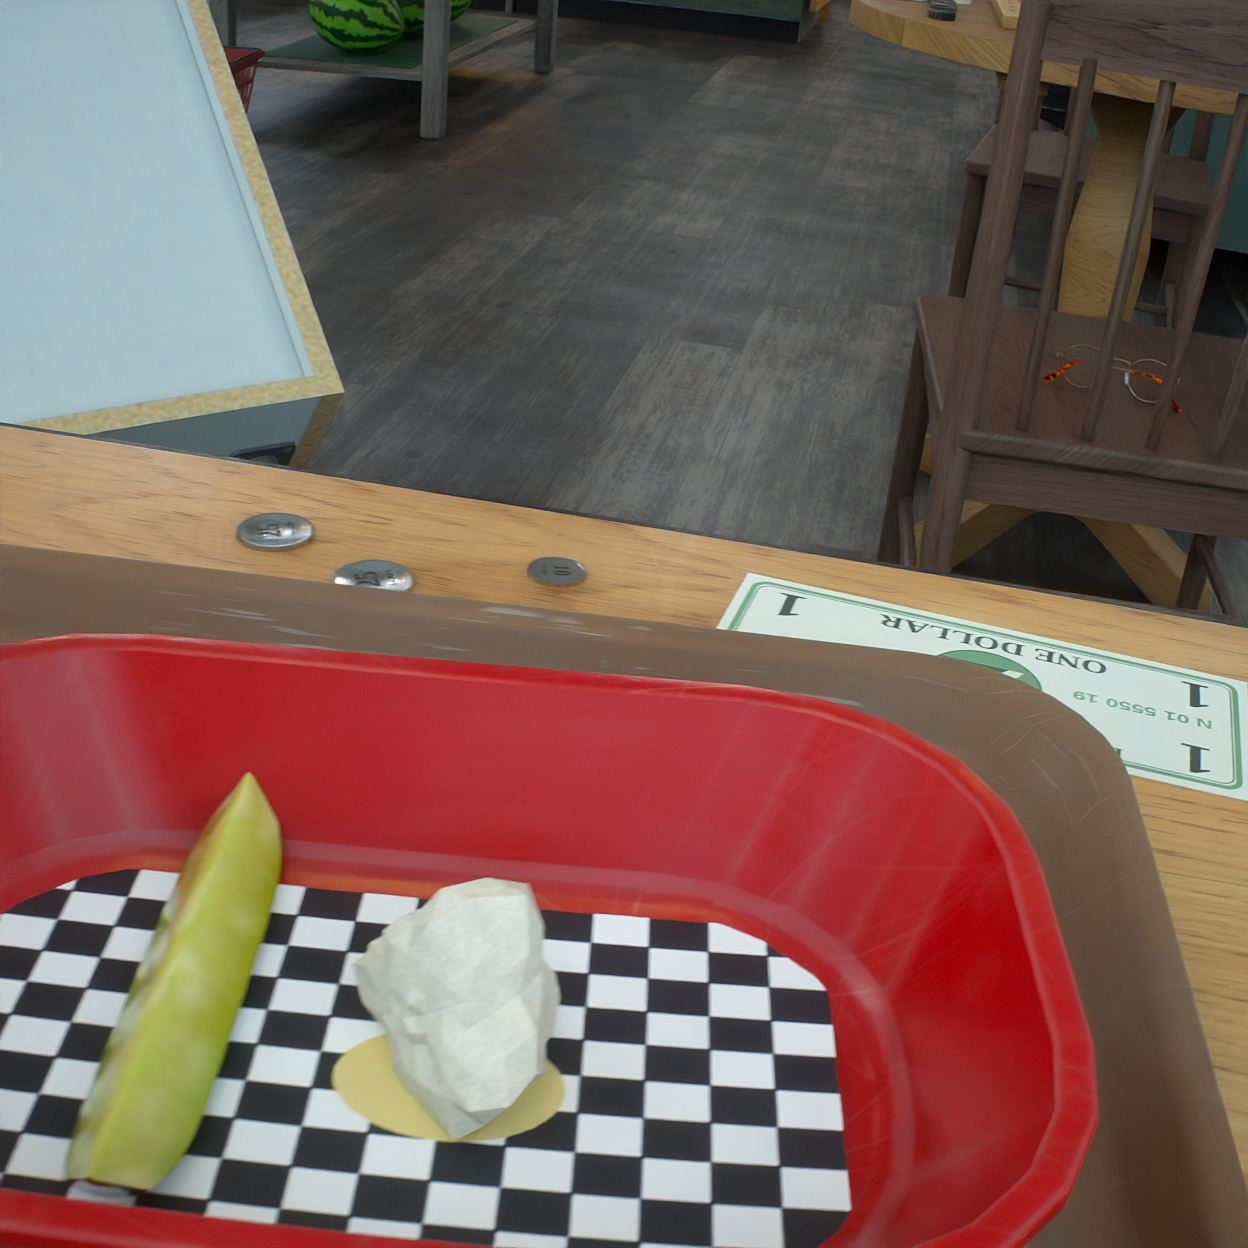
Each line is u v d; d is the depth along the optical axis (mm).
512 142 4391
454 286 3154
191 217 1429
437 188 3859
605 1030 296
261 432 1405
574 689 328
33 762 321
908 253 3674
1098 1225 266
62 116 1415
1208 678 451
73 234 1370
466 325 2945
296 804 331
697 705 329
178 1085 260
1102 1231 264
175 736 329
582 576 474
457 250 3384
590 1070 286
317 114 4576
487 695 328
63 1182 250
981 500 1466
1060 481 1446
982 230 1321
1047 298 1349
